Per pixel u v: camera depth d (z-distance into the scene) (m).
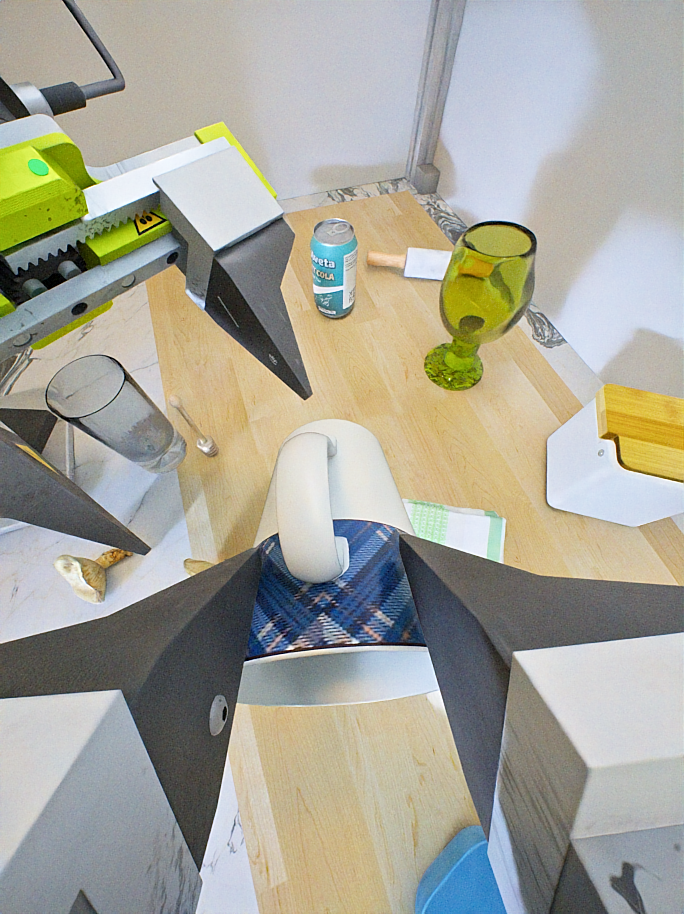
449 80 0.542
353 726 0.297
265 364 0.145
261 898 0.250
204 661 0.054
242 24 0.442
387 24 0.487
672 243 0.342
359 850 0.262
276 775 0.281
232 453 0.411
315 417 0.434
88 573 0.312
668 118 0.312
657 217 0.347
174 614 0.053
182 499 0.385
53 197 0.081
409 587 0.092
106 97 0.457
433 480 0.398
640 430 0.305
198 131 0.120
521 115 0.449
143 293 0.532
